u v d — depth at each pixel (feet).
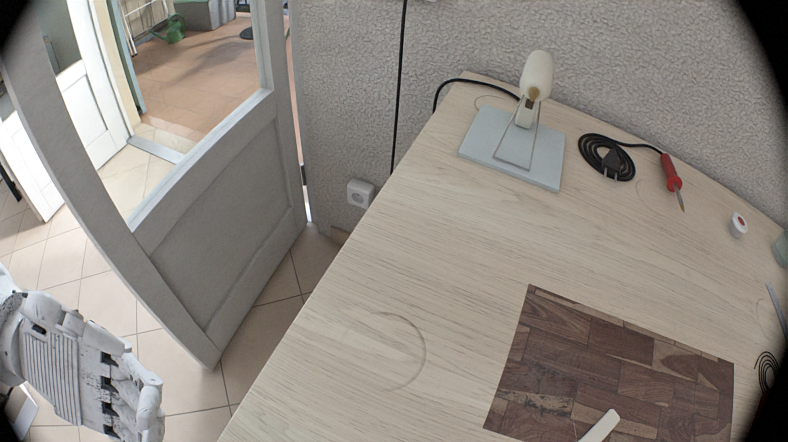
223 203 2.889
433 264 1.324
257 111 2.843
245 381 3.313
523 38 1.979
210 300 3.085
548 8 1.762
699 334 1.121
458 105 1.987
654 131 1.925
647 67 1.679
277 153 3.452
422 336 1.148
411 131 2.891
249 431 0.922
